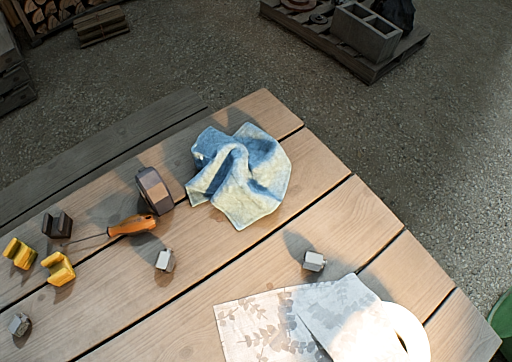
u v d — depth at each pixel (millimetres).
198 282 512
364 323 402
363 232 529
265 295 485
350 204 557
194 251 528
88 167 996
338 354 384
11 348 447
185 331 463
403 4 1642
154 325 468
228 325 464
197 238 539
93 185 600
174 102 1118
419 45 1931
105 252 531
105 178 606
